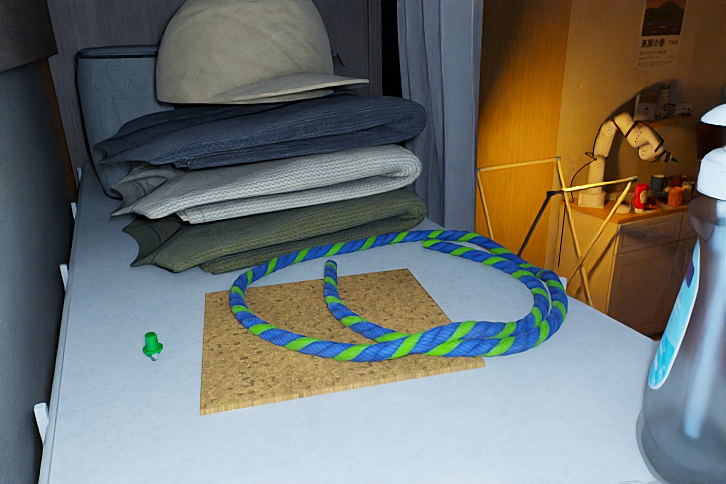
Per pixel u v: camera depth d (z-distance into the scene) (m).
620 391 0.326
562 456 0.278
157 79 0.556
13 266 0.469
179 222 0.594
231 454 0.287
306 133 0.496
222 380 0.343
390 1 3.285
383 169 0.549
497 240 3.232
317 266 0.518
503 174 3.096
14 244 0.489
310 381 0.339
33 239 0.583
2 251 0.441
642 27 3.231
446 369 0.349
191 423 0.311
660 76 3.416
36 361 0.491
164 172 0.596
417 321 0.407
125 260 0.544
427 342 0.347
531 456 0.278
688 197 3.284
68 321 0.429
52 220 0.747
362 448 0.286
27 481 0.395
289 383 0.338
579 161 3.365
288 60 0.525
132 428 0.309
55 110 1.062
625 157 3.514
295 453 0.287
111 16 0.958
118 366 0.368
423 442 0.289
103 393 0.340
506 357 0.366
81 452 0.292
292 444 0.293
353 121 0.515
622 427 0.297
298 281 0.488
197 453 0.289
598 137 3.366
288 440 0.296
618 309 3.219
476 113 1.057
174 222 0.609
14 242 0.490
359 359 0.352
